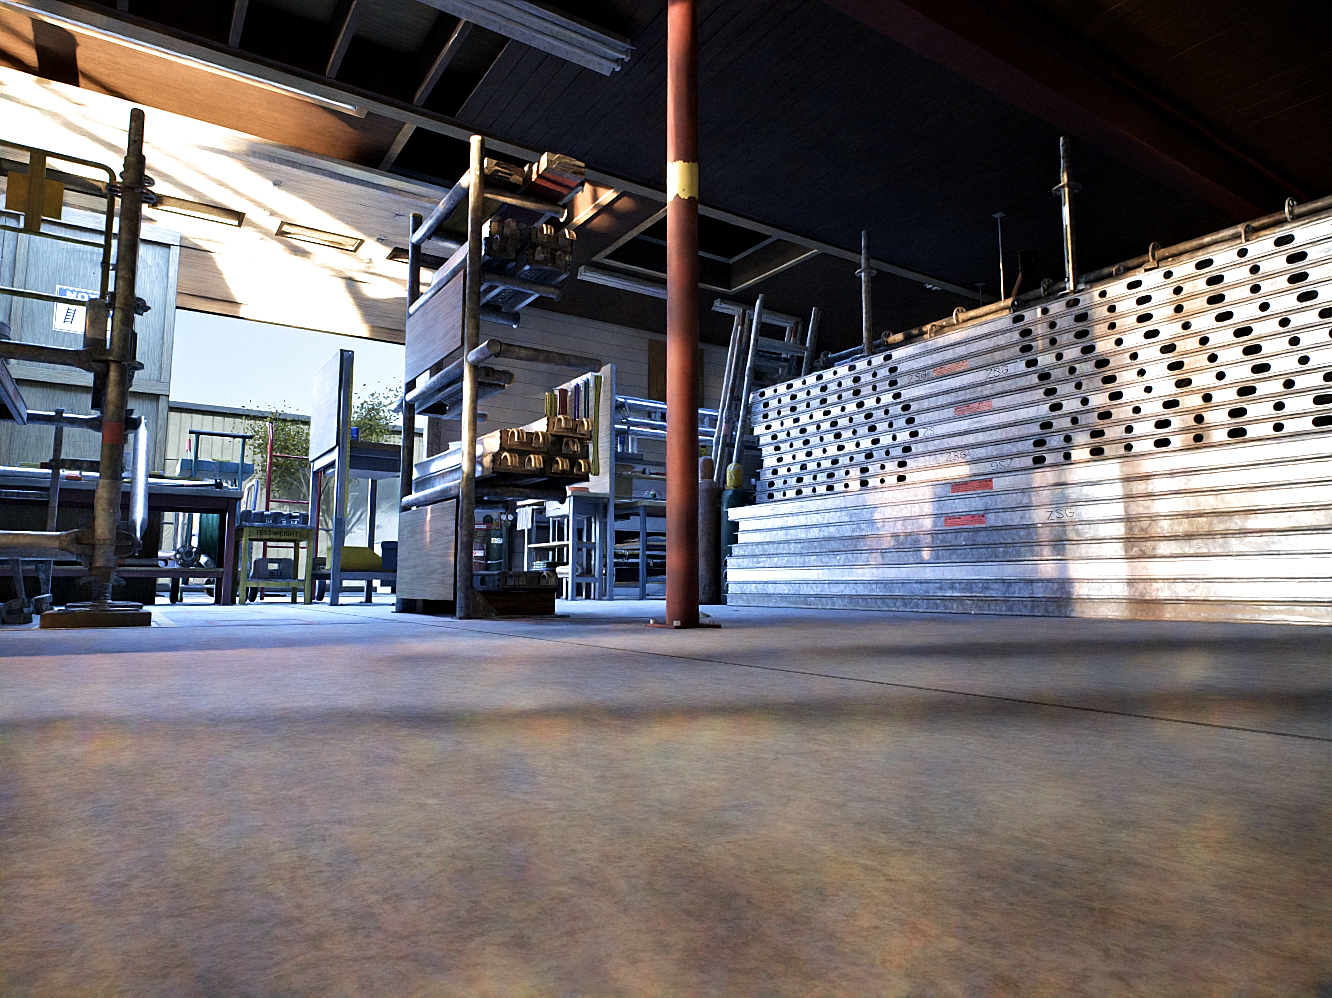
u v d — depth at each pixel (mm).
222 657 1236
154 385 4720
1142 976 229
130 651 1342
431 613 3220
